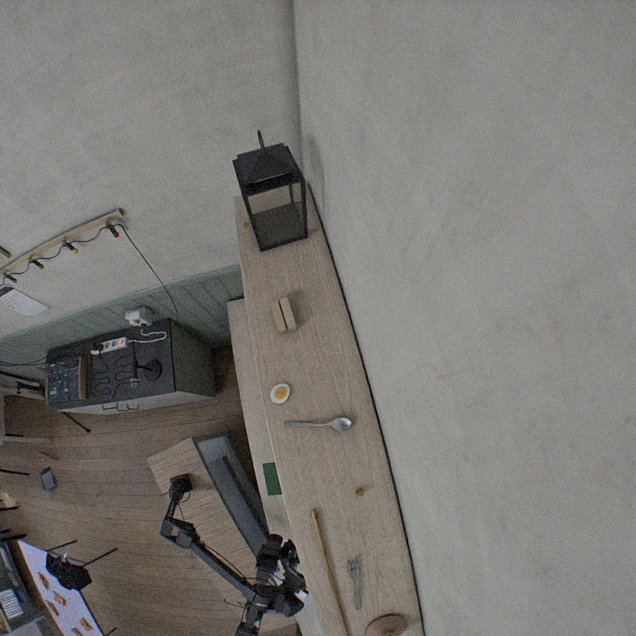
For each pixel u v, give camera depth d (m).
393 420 0.423
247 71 0.466
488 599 0.145
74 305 1.123
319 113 0.422
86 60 0.292
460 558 0.215
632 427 0.056
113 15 0.227
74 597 0.857
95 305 1.175
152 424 2.065
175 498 1.055
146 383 1.400
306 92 0.466
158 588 1.522
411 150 0.191
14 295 0.859
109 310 1.272
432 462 0.283
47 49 0.206
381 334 0.402
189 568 1.630
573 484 0.087
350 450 0.502
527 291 0.117
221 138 0.621
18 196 0.496
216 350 2.279
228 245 1.068
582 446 0.085
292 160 0.506
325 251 0.654
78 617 0.765
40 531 1.568
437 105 0.139
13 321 1.033
